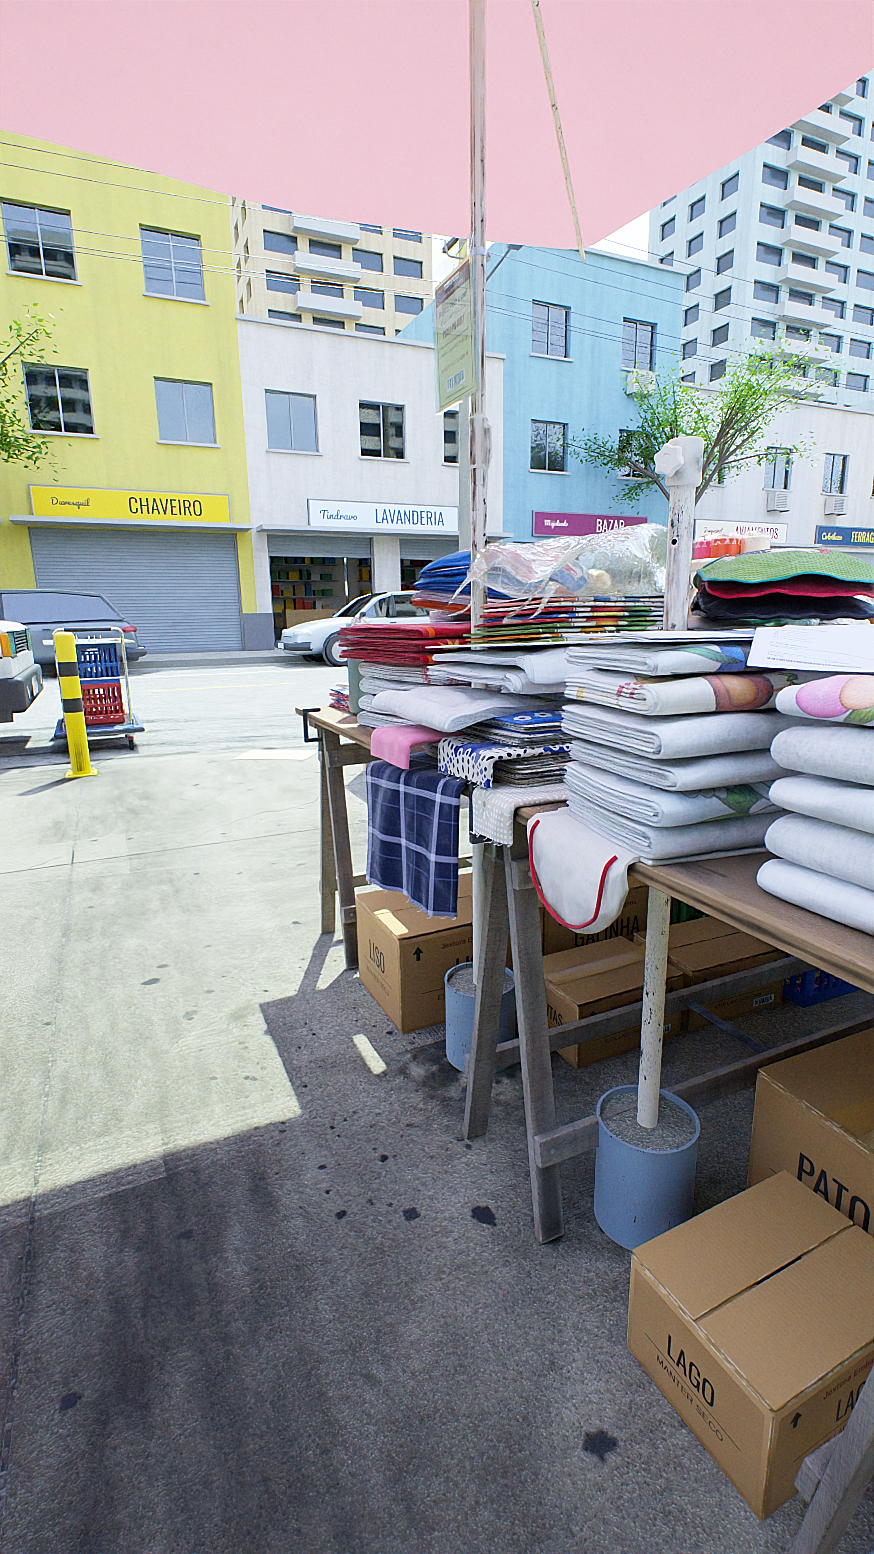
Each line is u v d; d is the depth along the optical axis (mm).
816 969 1783
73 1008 1843
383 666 1612
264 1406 909
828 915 603
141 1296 1059
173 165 1859
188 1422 892
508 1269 1093
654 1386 925
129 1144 1364
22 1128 1412
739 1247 942
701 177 1944
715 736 696
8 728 6592
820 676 746
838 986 1834
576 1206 1206
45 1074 1579
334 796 1985
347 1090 1509
